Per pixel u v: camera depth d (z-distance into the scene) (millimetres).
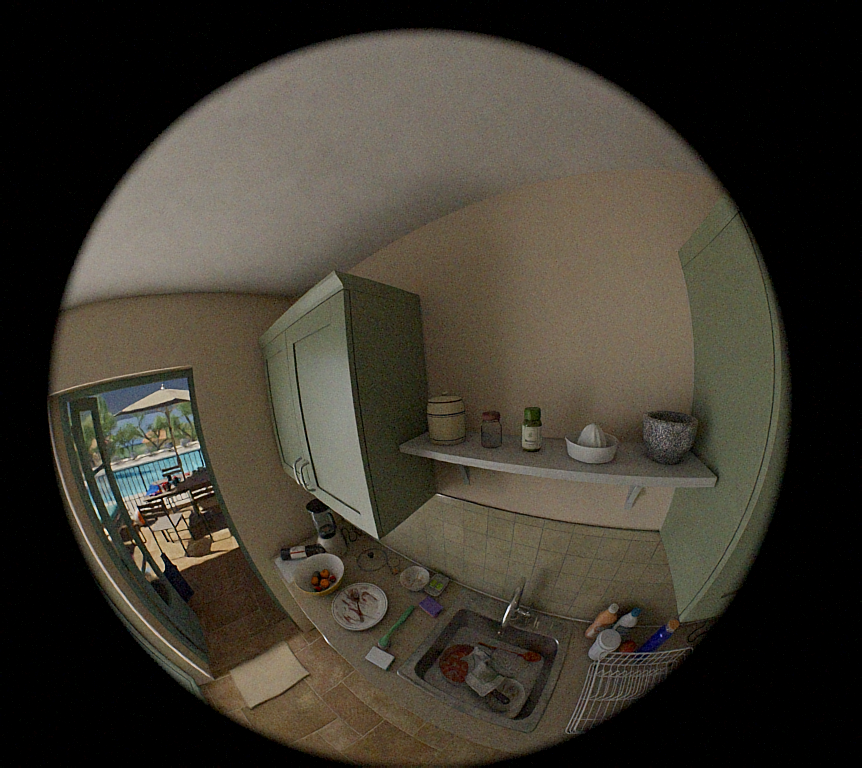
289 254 693
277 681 528
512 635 558
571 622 486
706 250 130
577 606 494
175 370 725
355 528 1315
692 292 225
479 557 748
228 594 1171
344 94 142
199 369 757
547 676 305
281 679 556
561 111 146
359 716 415
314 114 172
